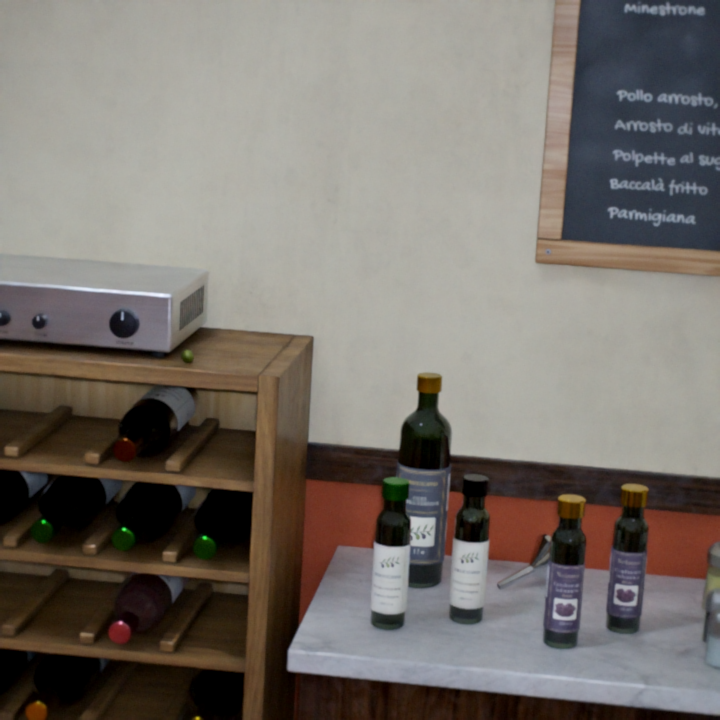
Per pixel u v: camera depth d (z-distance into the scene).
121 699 2.635
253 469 2.465
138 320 2.409
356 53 2.564
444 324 2.625
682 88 2.504
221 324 2.668
